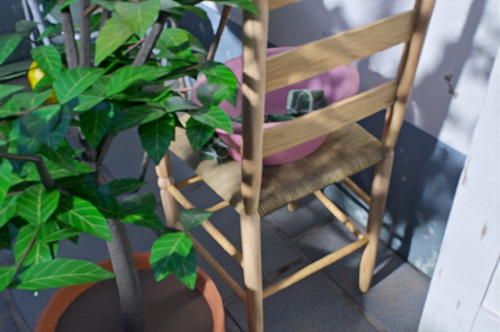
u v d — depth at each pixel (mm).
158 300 1088
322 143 1165
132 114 612
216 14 1839
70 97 504
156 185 1798
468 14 1052
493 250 1026
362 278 1401
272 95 1245
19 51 2500
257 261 1088
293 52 807
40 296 1466
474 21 1048
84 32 604
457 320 1191
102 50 462
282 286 1207
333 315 1384
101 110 580
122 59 768
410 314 1379
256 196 972
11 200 566
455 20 1081
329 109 929
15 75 2368
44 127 484
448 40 1113
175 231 631
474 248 1058
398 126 1082
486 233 1019
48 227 532
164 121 622
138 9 464
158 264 593
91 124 571
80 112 543
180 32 748
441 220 1340
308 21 1457
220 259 1542
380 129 1389
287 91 1244
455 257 1106
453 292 1159
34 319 1411
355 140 1168
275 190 1051
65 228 539
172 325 1041
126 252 890
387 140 1110
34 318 1413
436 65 1162
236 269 1511
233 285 1250
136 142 1988
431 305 1230
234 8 1732
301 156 1109
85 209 551
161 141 608
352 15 1311
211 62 766
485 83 1082
